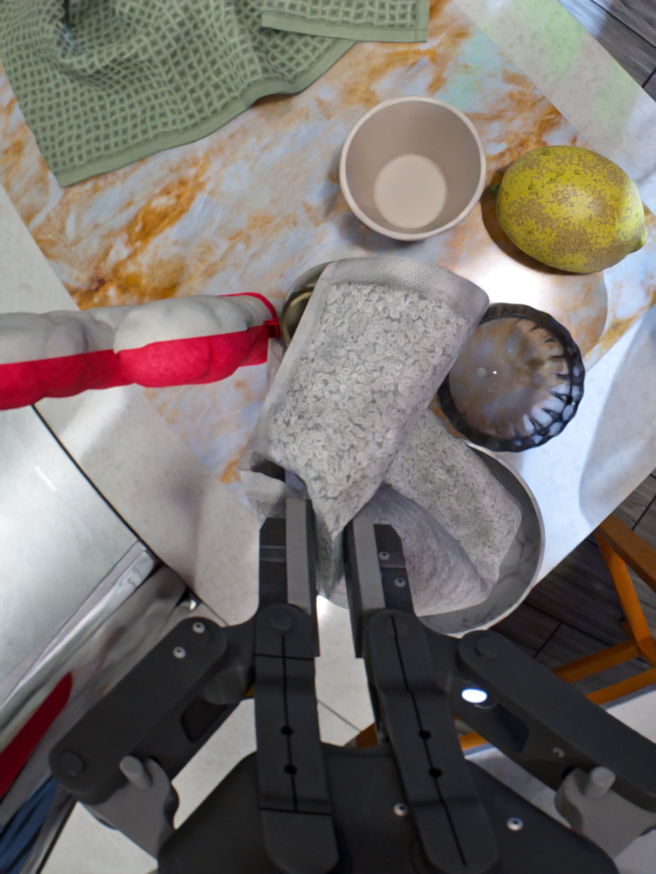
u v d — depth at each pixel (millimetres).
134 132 428
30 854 101
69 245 415
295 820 79
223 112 443
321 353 180
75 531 401
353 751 104
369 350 177
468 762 109
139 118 429
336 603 264
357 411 169
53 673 219
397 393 175
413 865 82
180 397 430
